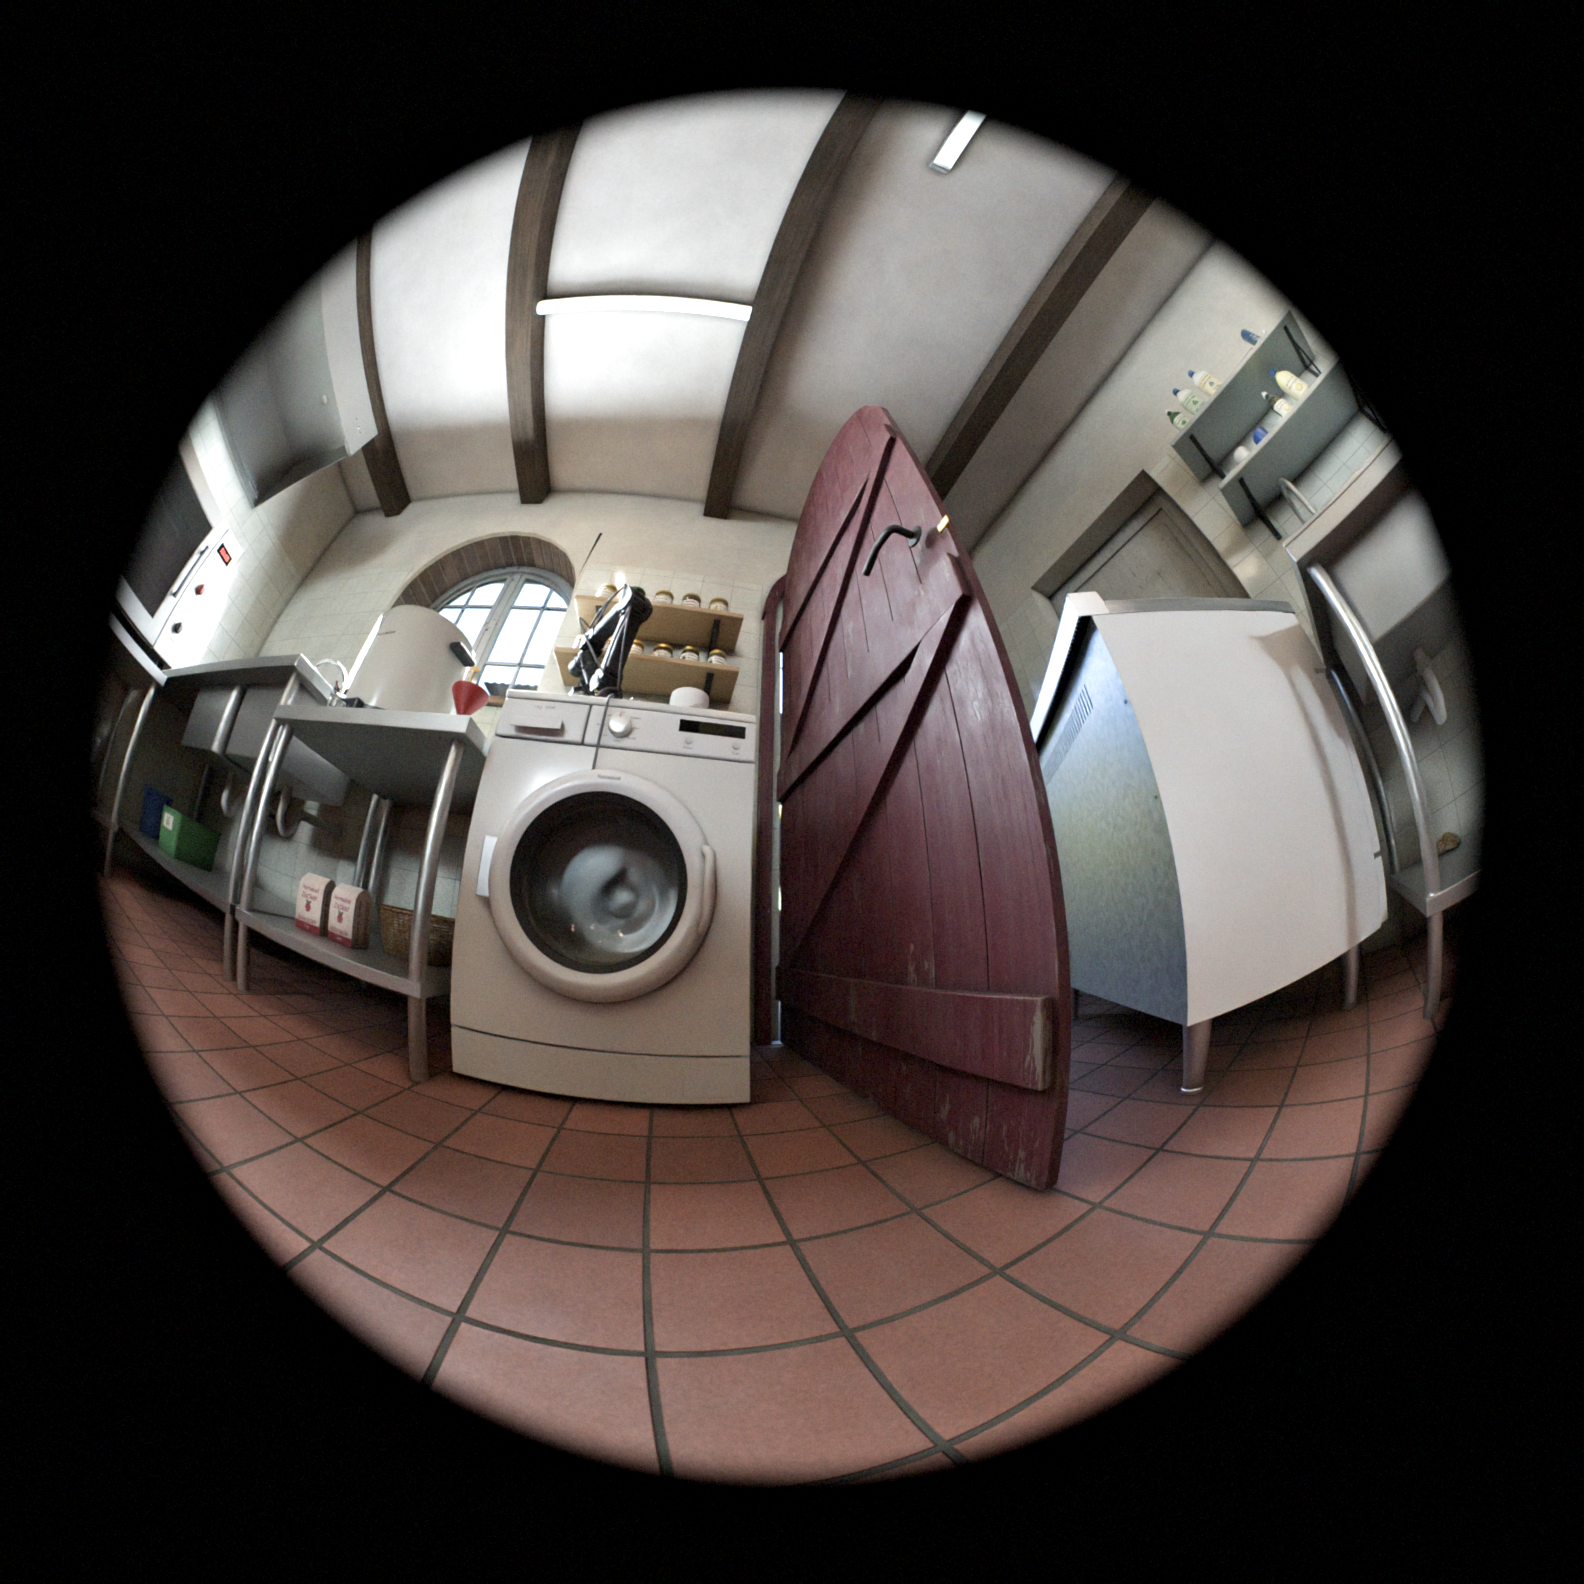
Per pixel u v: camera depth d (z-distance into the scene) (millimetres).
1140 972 517
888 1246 229
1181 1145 212
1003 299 757
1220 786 422
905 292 850
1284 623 399
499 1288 93
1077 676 745
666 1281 170
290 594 1035
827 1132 531
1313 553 209
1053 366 1021
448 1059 557
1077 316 689
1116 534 1370
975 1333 85
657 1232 246
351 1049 380
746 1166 417
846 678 1005
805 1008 949
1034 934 393
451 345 718
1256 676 423
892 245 613
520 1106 474
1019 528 1869
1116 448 1088
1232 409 376
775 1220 290
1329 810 286
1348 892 221
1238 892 362
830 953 906
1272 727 389
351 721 548
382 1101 290
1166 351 534
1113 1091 445
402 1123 268
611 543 1768
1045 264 480
